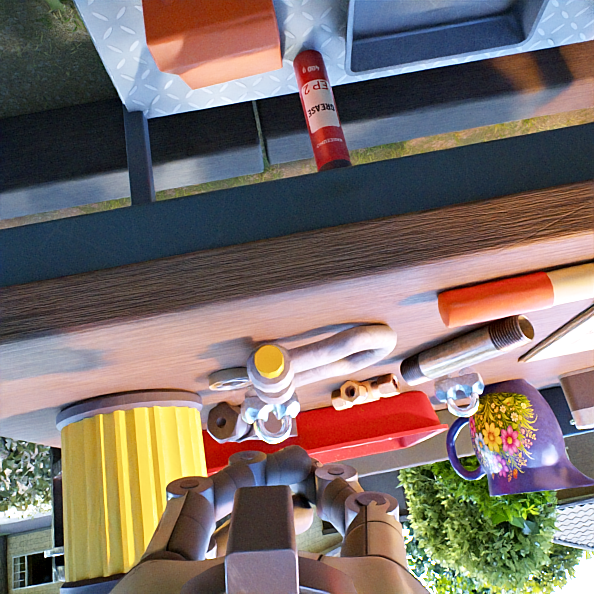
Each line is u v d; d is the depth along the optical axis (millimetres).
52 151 1217
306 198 284
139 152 929
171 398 364
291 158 1280
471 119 1267
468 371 467
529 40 890
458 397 703
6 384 293
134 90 915
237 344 302
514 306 272
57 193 1223
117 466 336
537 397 621
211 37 659
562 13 930
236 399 447
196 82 878
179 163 1203
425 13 872
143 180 908
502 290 272
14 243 282
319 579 122
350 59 857
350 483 227
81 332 243
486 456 618
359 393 449
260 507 124
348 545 178
